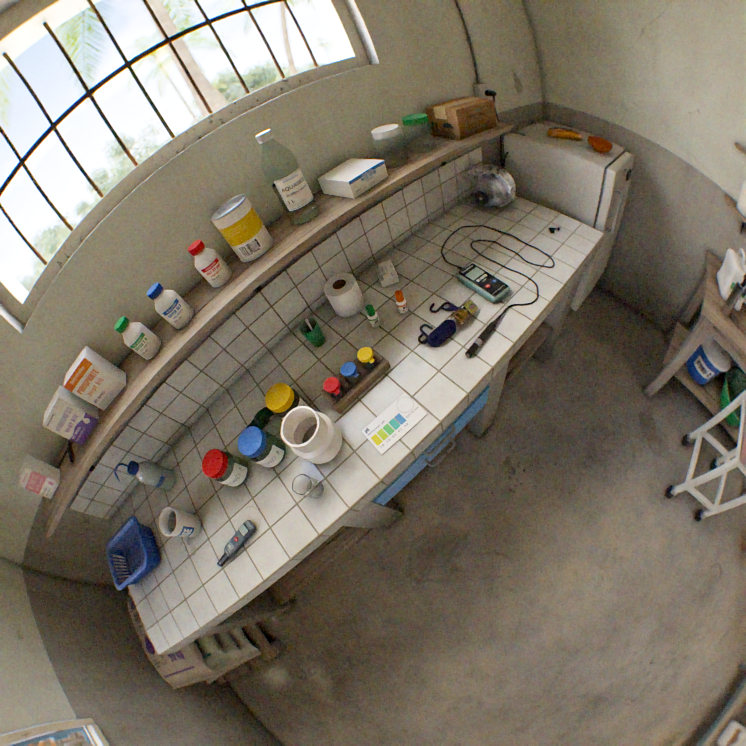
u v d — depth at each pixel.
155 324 0.659
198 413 0.922
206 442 0.873
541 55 0.659
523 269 0.847
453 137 0.719
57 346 0.477
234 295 0.588
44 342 0.441
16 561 0.457
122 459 0.785
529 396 1.497
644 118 0.539
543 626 0.954
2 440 0.390
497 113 0.881
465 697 0.868
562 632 0.904
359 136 0.686
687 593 0.661
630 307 1.523
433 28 0.464
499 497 1.314
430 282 0.920
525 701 0.754
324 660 1.124
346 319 0.941
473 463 1.429
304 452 0.681
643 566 0.895
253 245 0.608
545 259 0.843
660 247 1.046
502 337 0.759
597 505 1.137
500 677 0.880
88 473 0.709
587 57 0.464
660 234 0.991
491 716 0.758
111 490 0.803
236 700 1.001
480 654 0.976
